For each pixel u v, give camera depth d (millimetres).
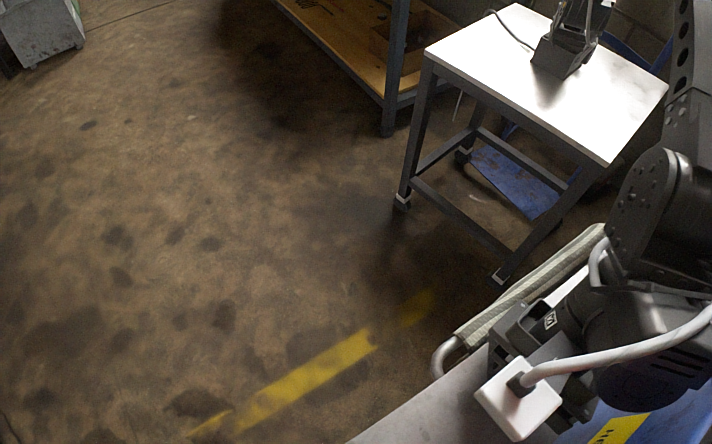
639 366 179
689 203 189
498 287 1153
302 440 943
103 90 1743
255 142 1537
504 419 192
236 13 2141
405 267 1228
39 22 1715
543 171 1202
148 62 1868
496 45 817
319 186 1412
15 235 1271
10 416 916
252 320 1123
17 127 1608
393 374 1041
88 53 1941
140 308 1134
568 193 734
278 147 1523
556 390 202
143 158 1486
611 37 970
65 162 1476
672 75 240
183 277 1197
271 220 1324
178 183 1414
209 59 1871
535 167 1211
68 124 1609
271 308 1145
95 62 1886
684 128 210
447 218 1338
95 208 1345
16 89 1784
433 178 1441
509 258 1016
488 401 198
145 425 946
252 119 1615
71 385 991
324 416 978
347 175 1444
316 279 1200
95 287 1168
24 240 1261
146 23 2104
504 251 1035
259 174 1442
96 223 1308
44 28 1756
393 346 1085
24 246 1247
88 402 969
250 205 1360
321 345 1084
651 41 1036
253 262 1231
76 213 1331
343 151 1515
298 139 1549
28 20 1666
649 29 1025
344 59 1541
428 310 1147
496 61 781
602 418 283
